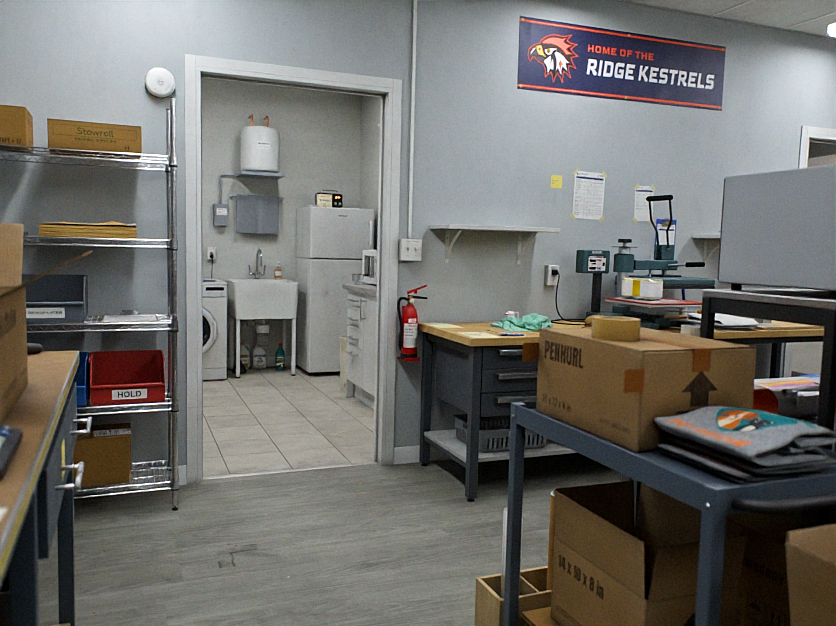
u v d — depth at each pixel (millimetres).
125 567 2736
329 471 3935
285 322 7063
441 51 3966
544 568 2221
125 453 3241
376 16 3812
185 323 3602
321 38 3716
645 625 1570
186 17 3470
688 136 4644
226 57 3554
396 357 4040
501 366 3507
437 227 3935
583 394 1721
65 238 3033
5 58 3212
